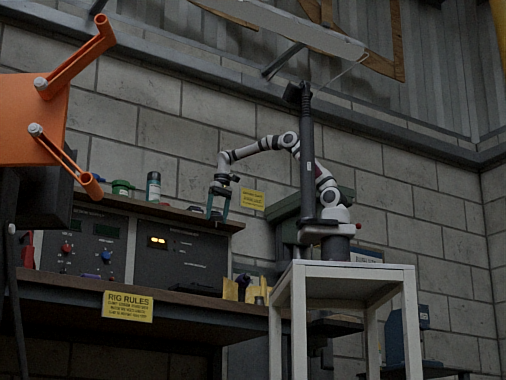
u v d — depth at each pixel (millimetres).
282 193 3912
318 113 4177
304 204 2520
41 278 2324
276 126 4031
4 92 1235
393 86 4958
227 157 2851
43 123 1209
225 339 3190
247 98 3978
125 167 3443
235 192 3746
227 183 2835
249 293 3028
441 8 5531
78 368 3040
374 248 4146
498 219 4670
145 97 3621
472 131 5262
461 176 4770
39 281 2318
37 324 2916
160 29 3847
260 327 2745
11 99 1230
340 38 3695
